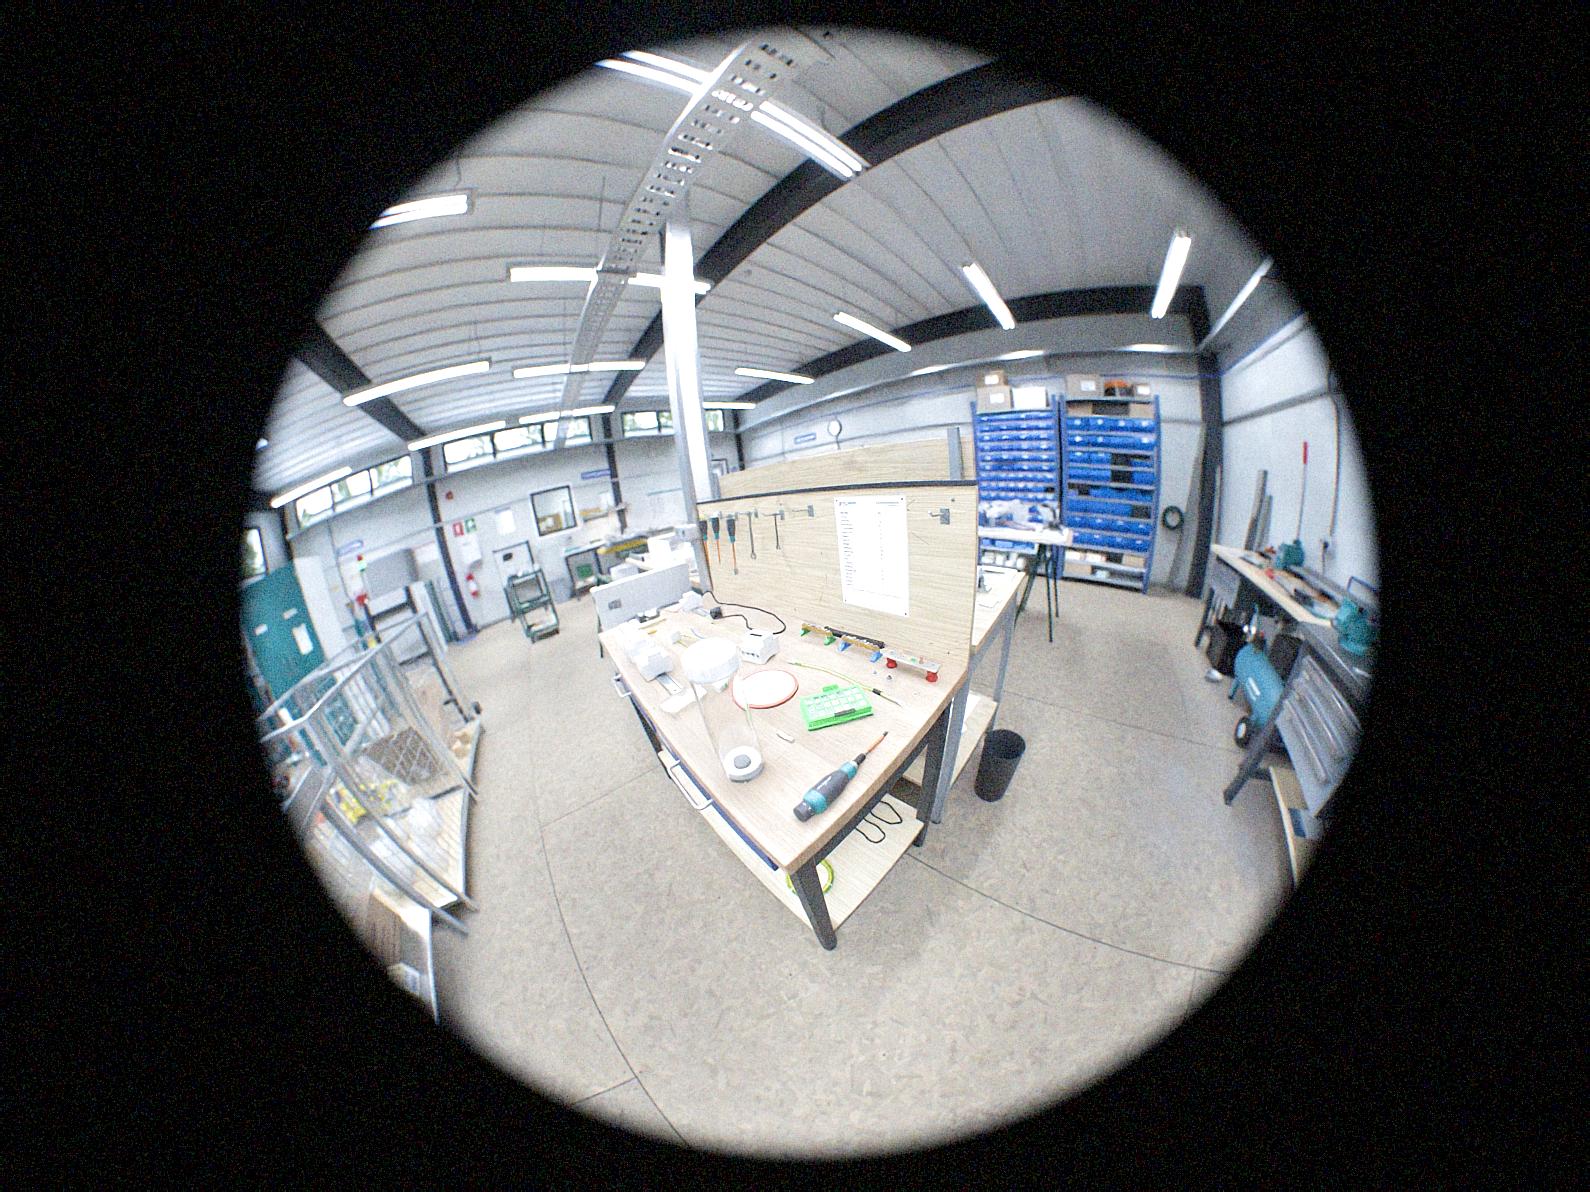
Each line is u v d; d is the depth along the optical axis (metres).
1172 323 1.474
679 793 1.341
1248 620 1.133
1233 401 1.169
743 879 0.929
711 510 1.322
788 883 0.761
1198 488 1.975
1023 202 1.069
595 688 2.279
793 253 2.054
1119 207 0.697
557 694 2.197
